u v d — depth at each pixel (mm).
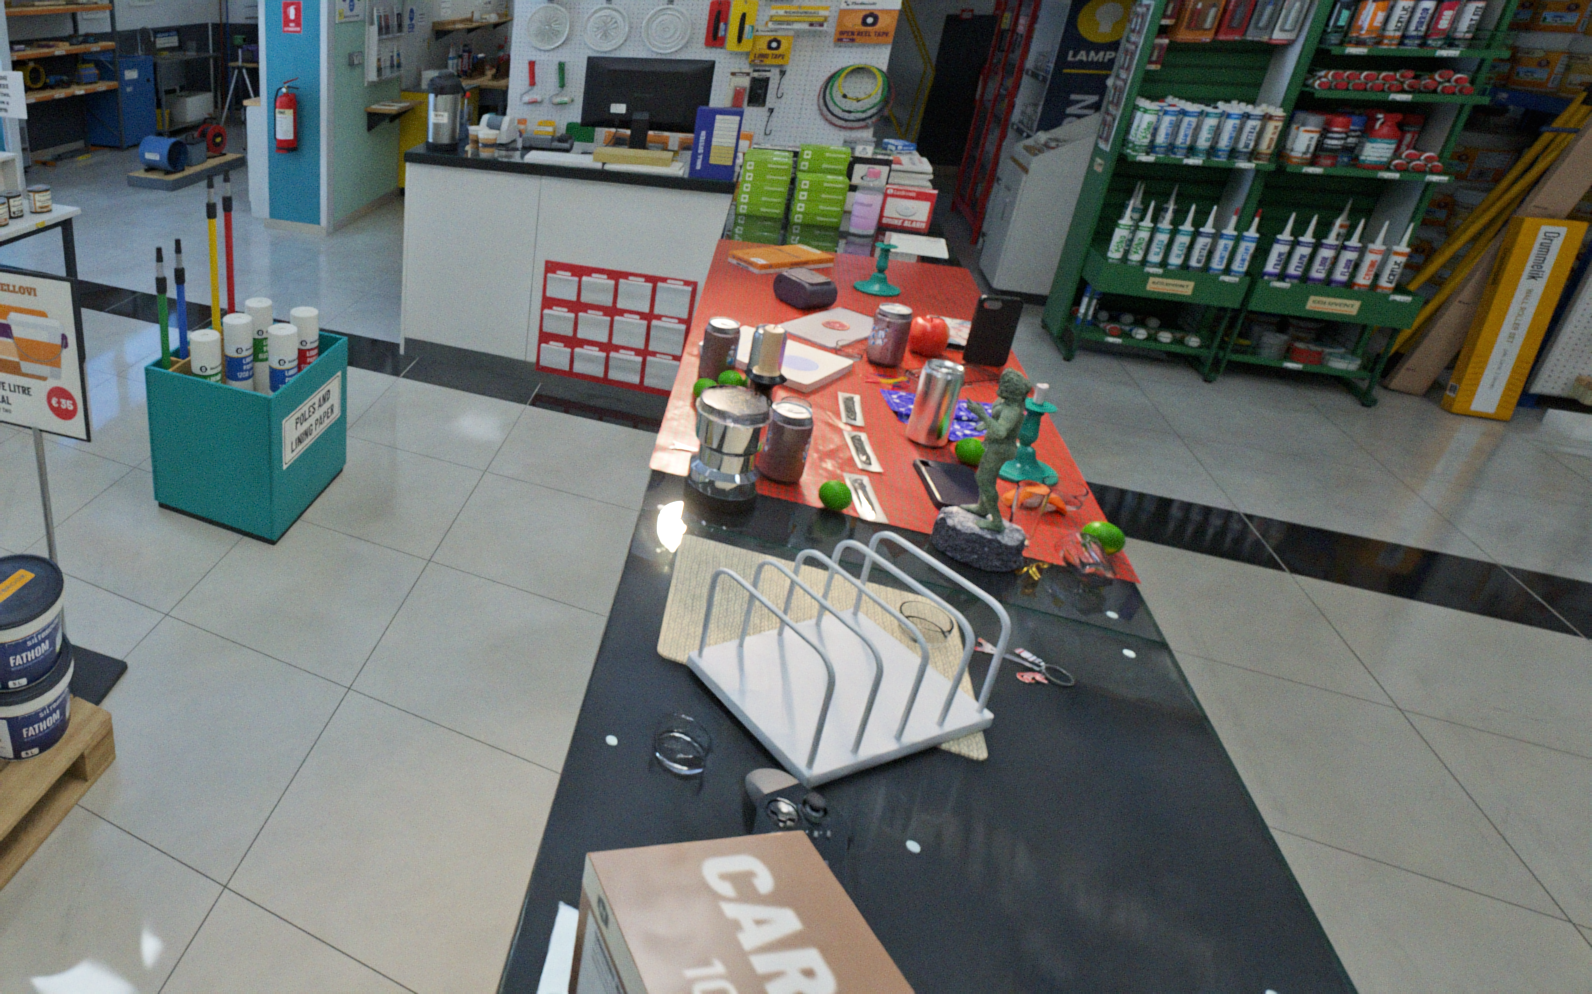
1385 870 1823
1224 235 3752
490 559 2802
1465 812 1947
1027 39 5487
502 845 1887
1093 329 4206
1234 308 4141
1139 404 3765
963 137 7812
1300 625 2500
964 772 894
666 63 3666
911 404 1622
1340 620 2518
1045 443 1489
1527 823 1921
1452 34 3377
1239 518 2985
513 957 729
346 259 5732
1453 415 3657
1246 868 797
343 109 6166
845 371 1747
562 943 739
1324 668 2347
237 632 2500
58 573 1924
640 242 3595
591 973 640
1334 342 3987
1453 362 4143
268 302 3145
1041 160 4662
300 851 1877
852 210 2666
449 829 1923
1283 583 2670
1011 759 908
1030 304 4886
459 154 3917
